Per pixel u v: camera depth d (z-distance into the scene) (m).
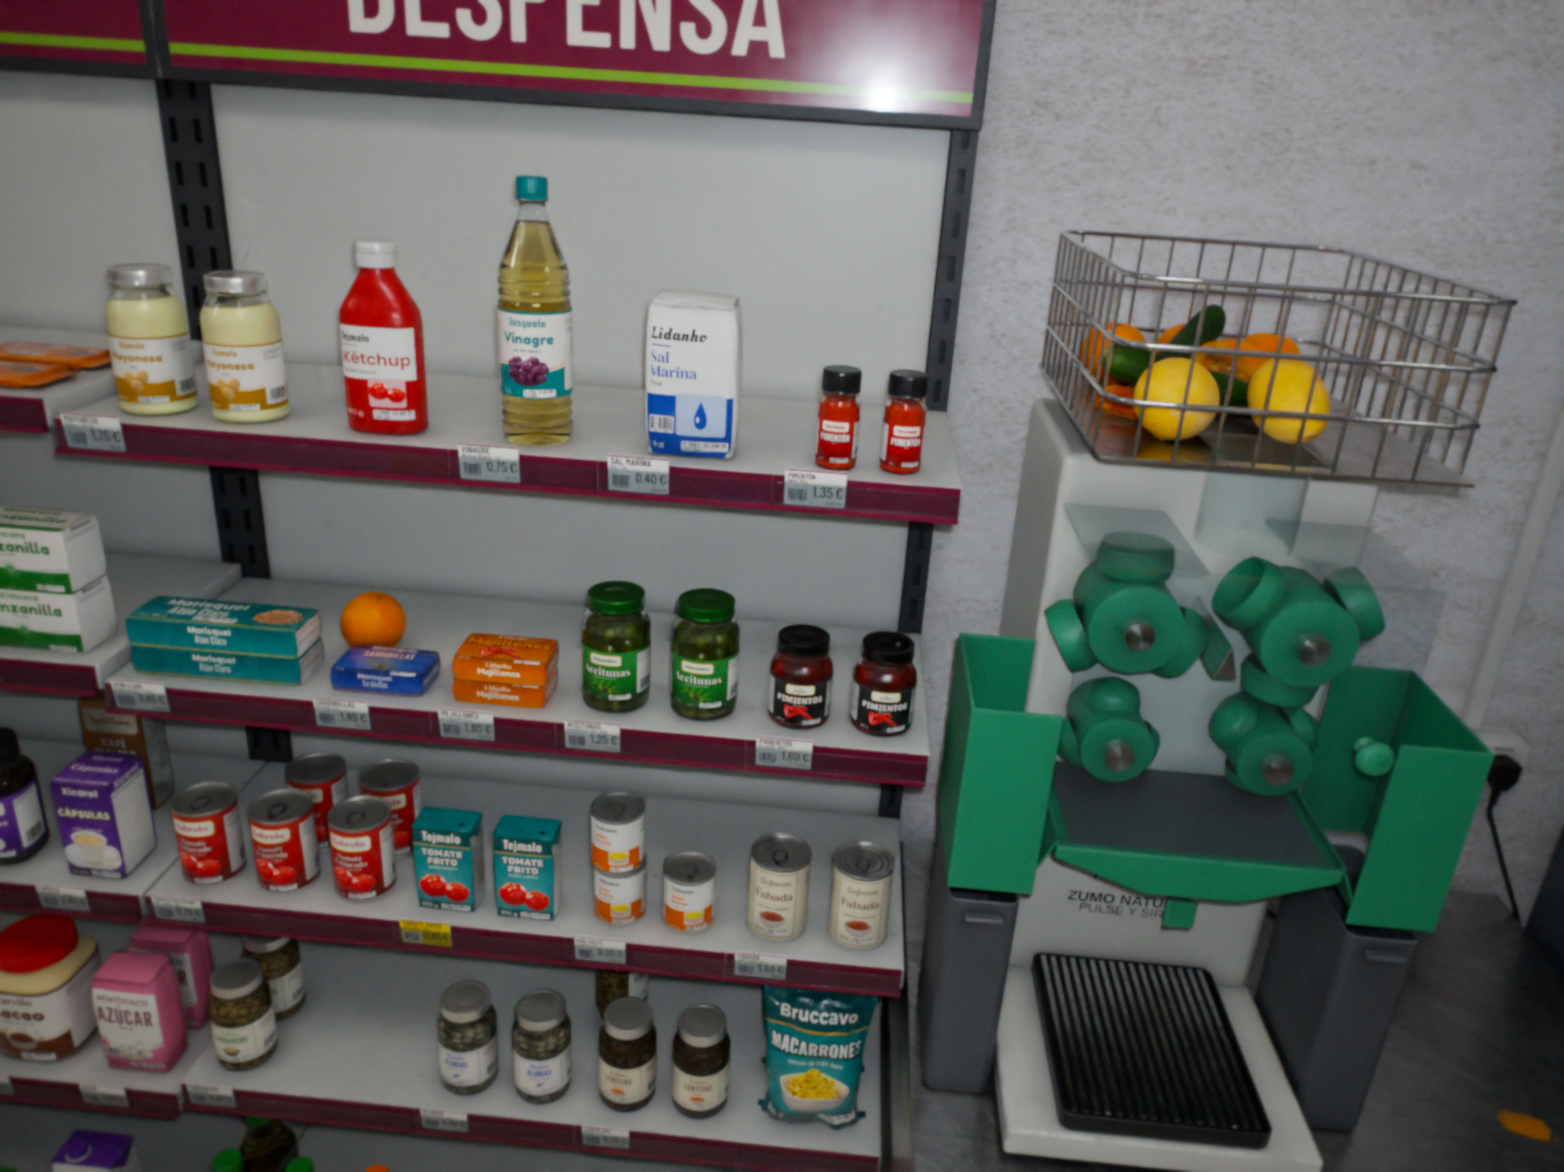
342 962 1.760
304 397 1.315
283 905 1.414
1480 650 1.581
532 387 1.159
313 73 1.307
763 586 1.557
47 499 1.586
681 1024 1.499
